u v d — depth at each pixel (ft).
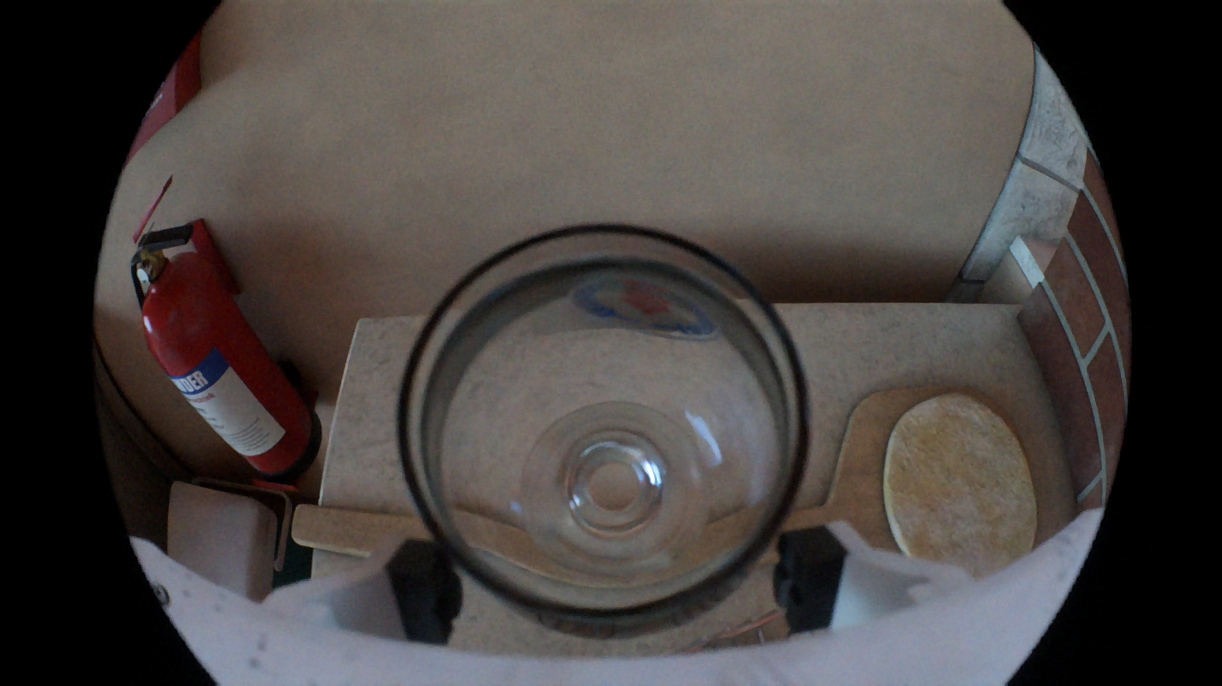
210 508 2.592
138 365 2.145
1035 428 1.189
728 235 1.817
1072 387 1.115
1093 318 0.972
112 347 1.939
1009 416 1.222
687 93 1.354
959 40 1.068
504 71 1.258
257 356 1.741
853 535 0.289
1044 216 1.591
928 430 1.139
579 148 1.495
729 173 1.595
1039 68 0.961
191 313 1.296
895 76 1.252
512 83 1.293
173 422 2.766
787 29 1.167
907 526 0.984
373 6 1.010
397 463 1.130
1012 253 1.791
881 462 1.114
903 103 1.332
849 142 1.482
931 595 0.195
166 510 2.953
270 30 0.947
